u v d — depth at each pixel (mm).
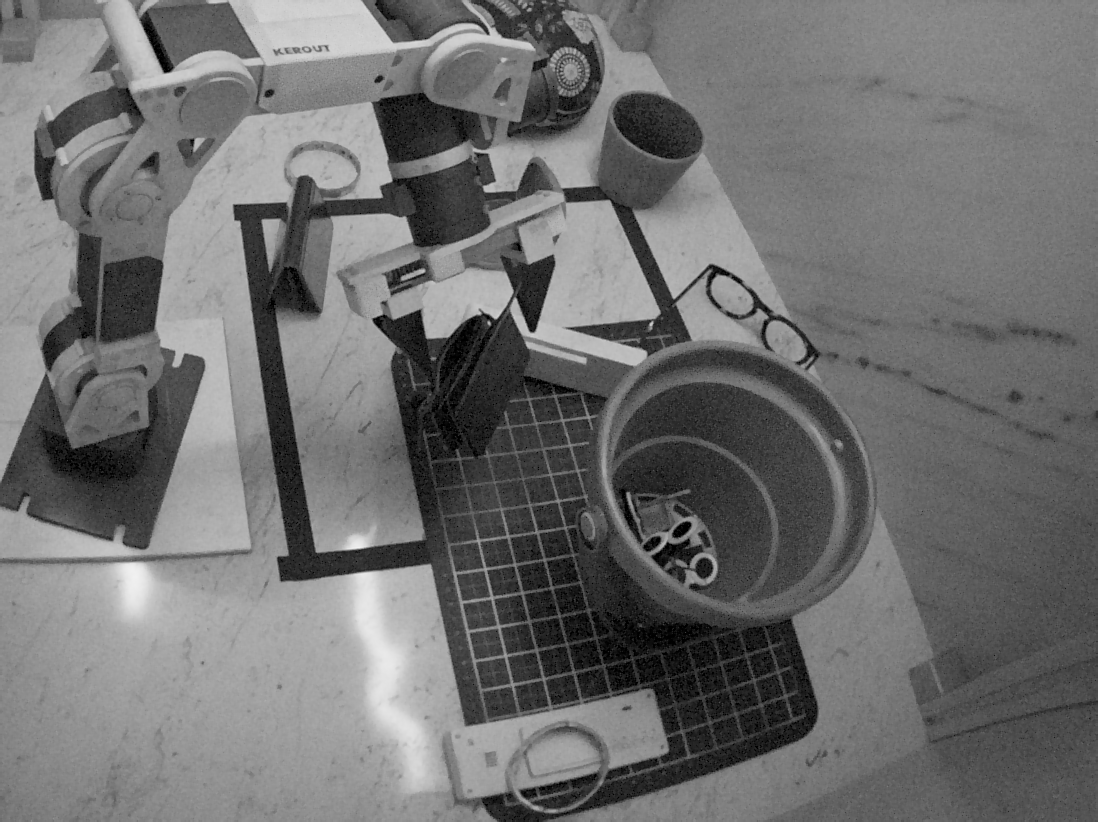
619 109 989
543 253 626
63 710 548
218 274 859
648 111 1005
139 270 534
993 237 639
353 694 597
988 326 638
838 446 608
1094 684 438
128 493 672
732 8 1008
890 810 371
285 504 705
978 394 642
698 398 666
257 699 584
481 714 593
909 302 737
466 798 526
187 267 860
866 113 797
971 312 659
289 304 847
